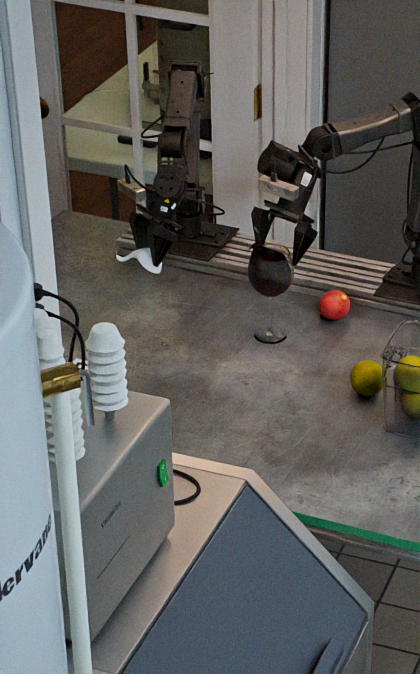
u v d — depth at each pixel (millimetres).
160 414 2408
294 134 4037
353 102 4074
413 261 3579
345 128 3327
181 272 3745
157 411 2406
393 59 3975
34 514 1524
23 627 1549
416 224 3498
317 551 2772
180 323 3537
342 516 2931
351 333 3517
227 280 3716
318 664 2592
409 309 3584
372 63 3999
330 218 4282
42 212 2660
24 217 2612
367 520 2923
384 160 4134
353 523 2914
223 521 2632
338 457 3097
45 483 1557
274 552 2688
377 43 3966
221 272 3726
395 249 4267
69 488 1750
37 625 1582
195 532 2591
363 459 3093
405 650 3820
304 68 3929
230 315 3573
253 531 2674
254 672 2513
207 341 3471
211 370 3367
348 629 2736
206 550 2566
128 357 3405
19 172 2566
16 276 1460
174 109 3509
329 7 4019
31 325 1468
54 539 1633
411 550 2886
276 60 3930
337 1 3942
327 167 4201
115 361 2300
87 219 3972
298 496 2982
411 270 3659
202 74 3600
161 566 2513
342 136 3318
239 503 2682
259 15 3900
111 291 3656
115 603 2386
